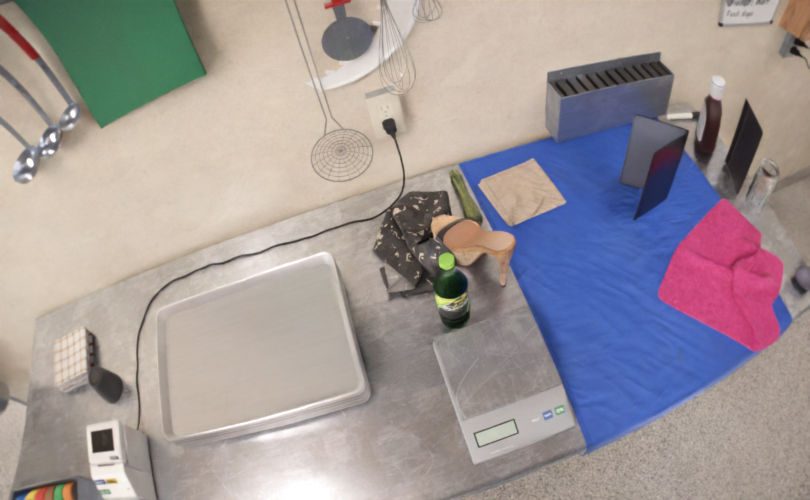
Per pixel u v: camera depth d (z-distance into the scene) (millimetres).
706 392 1624
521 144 1290
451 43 978
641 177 1087
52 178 866
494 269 1054
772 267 931
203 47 806
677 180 1119
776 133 1632
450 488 808
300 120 1026
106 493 744
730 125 1487
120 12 606
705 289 940
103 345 1075
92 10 573
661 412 831
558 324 959
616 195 1118
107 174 939
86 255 1097
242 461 877
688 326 904
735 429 1496
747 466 1387
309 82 945
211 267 1166
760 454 1396
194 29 766
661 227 1049
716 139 1097
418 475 830
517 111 1189
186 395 914
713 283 944
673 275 974
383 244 1109
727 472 1402
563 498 1519
